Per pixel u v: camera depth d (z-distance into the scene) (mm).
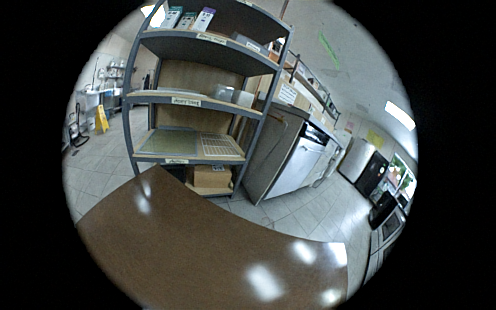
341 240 605
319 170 1214
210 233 279
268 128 833
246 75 729
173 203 321
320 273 148
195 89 715
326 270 151
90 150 440
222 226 315
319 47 971
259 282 156
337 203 1277
